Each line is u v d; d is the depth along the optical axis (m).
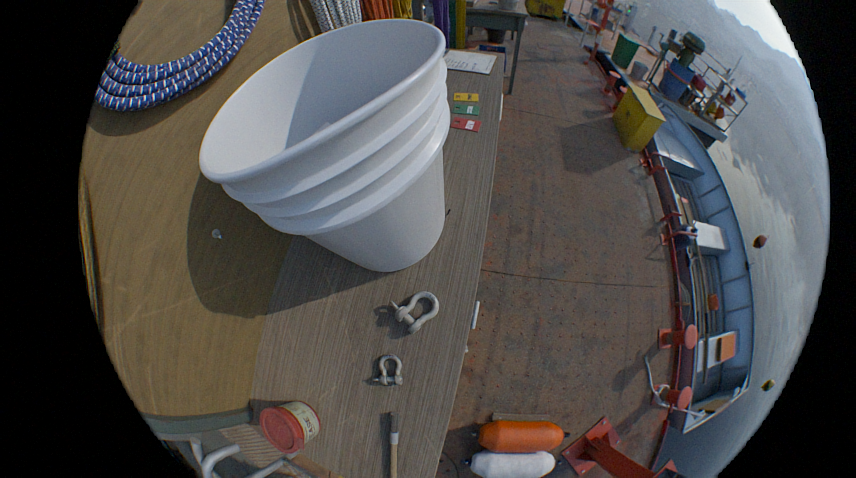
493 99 0.702
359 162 0.144
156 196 0.126
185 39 0.097
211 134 0.145
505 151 1.647
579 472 0.527
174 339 0.124
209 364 0.183
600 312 1.050
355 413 0.284
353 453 0.233
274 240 0.408
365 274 0.430
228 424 0.150
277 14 0.247
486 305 1.125
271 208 0.155
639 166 1.583
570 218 1.361
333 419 0.271
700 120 2.189
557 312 1.079
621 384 0.805
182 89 0.125
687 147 2.143
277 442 0.166
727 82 1.506
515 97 2.012
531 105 1.948
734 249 1.291
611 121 1.880
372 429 0.269
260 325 0.348
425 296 0.398
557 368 0.922
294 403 0.259
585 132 1.770
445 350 0.357
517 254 1.260
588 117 1.889
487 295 1.152
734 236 1.328
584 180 1.508
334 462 0.213
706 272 1.472
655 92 2.380
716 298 1.223
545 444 0.591
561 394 0.841
